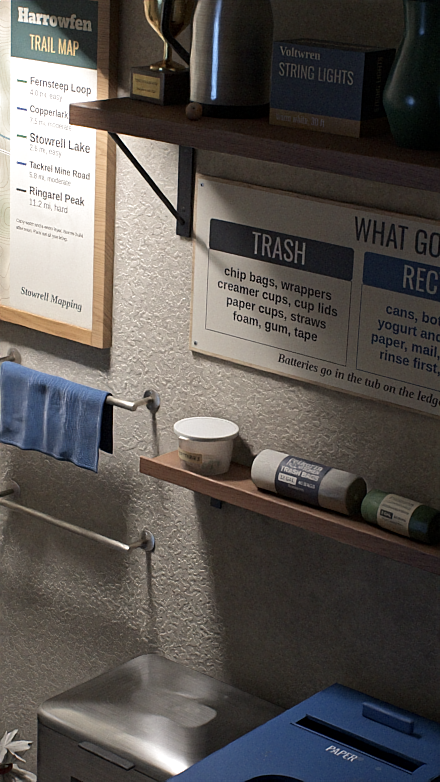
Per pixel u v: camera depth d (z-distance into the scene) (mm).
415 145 2556
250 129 2678
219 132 2664
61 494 3493
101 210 3218
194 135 2698
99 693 3134
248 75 2762
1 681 3743
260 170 2987
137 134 2775
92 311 3289
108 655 3502
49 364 3436
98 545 3453
